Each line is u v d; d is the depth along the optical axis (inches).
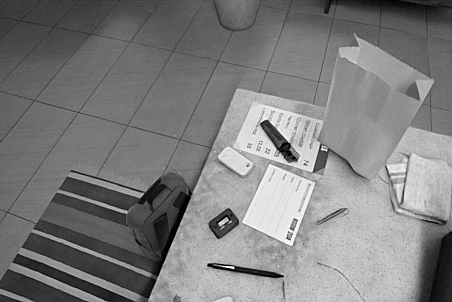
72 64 80.57
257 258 23.89
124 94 74.28
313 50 80.37
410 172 26.56
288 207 25.94
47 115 71.65
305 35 83.64
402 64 19.54
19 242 55.73
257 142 29.54
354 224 25.06
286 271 23.32
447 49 79.32
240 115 31.43
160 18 89.74
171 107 71.64
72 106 72.78
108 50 83.00
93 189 60.81
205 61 79.53
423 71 75.26
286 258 23.82
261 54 80.23
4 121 71.12
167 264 23.88
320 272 23.20
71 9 93.94
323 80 74.60
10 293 50.90
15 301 50.23
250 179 27.51
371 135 23.01
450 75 74.35
